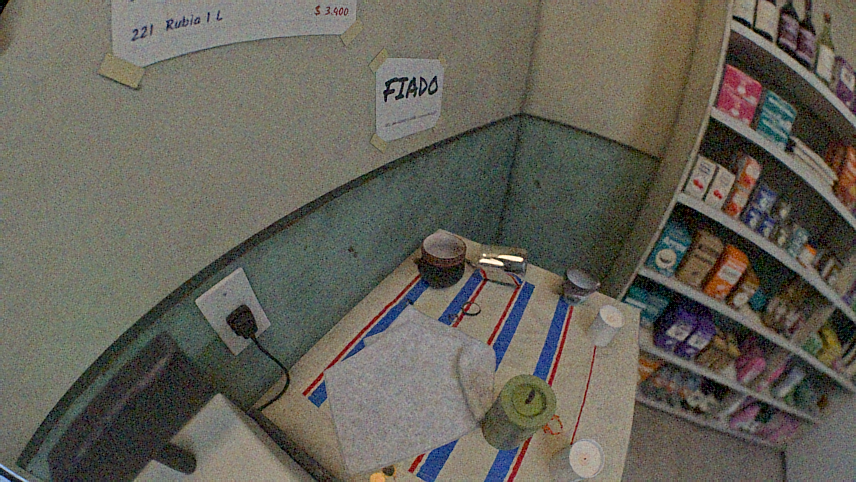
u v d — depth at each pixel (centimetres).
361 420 38.9
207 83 17.3
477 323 56.3
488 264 60.8
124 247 15.3
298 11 20.9
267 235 32.1
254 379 36.8
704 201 66.6
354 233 48.6
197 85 16.5
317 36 25.1
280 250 35.0
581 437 38.2
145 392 9.9
